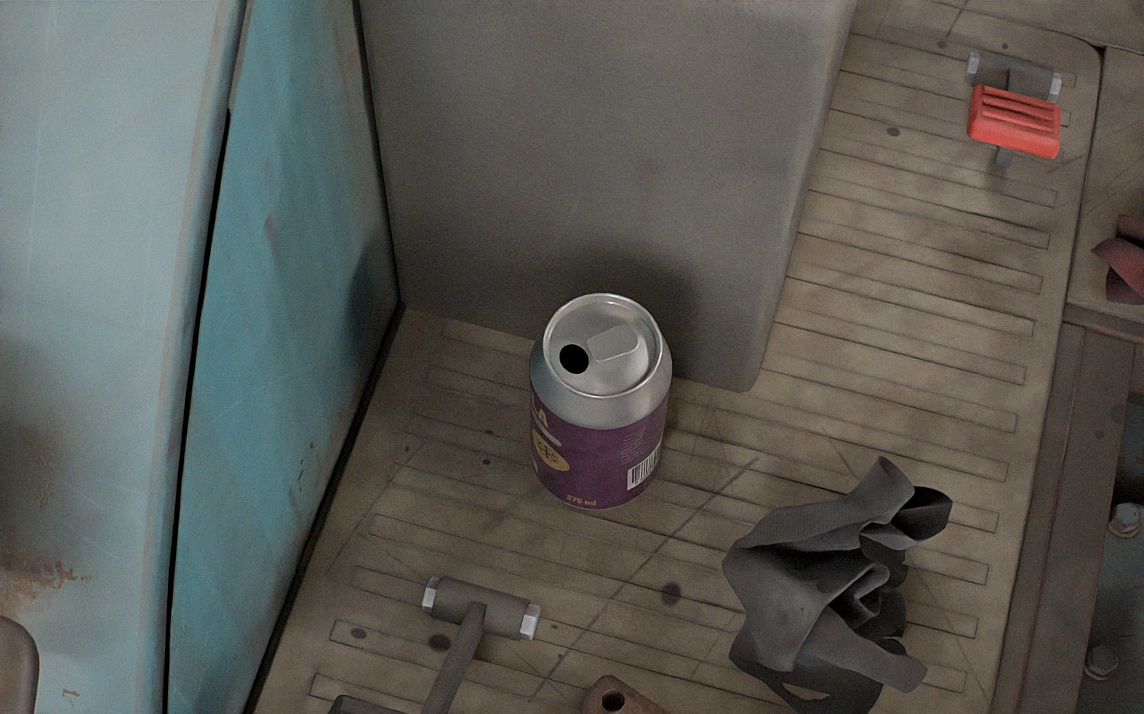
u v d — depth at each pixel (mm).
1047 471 918
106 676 679
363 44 762
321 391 848
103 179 601
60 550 657
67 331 621
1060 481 919
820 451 915
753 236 794
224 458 720
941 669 858
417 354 940
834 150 1003
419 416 921
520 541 890
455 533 892
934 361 940
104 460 636
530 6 694
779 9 656
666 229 810
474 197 833
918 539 849
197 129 591
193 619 733
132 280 609
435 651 861
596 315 808
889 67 1032
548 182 804
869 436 918
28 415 637
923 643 866
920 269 968
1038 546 898
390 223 882
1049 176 999
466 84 754
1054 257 973
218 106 605
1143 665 1060
